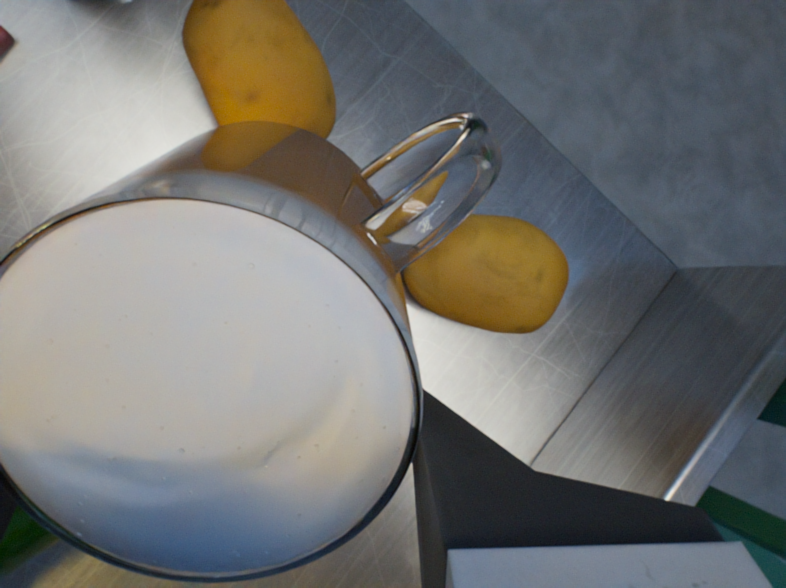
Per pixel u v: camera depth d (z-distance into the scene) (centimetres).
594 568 7.3
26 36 28.8
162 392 10.2
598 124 122.6
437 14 115.0
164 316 9.7
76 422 10.3
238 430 10.5
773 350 26.2
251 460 10.9
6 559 25.2
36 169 29.1
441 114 33.1
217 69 25.9
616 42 122.9
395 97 32.6
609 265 35.5
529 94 119.3
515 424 34.5
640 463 27.7
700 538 8.0
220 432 10.5
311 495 11.3
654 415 29.1
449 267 28.6
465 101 33.4
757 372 26.0
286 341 9.9
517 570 7.3
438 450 10.4
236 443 10.6
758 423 132.6
